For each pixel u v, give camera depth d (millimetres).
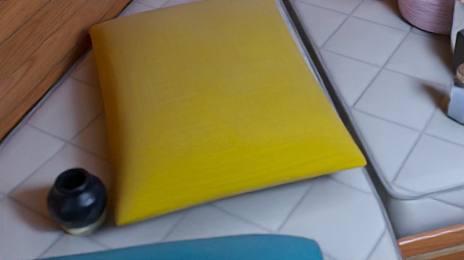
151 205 859
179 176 873
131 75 1008
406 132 1055
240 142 901
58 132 1065
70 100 1126
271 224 916
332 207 940
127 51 1056
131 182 870
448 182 978
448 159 1010
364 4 1341
